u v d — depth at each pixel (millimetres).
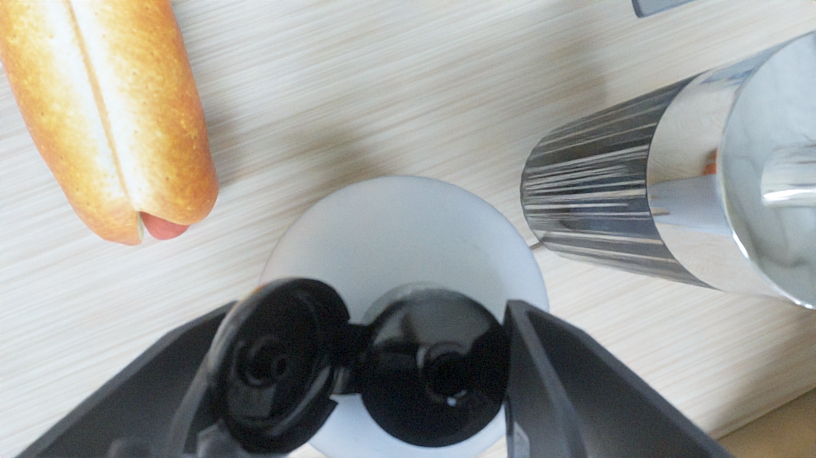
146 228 245
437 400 112
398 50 272
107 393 98
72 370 258
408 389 112
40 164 255
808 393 297
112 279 259
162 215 219
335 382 112
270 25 265
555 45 280
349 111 270
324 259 136
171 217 221
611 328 286
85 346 258
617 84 284
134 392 102
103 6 206
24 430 256
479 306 115
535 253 281
